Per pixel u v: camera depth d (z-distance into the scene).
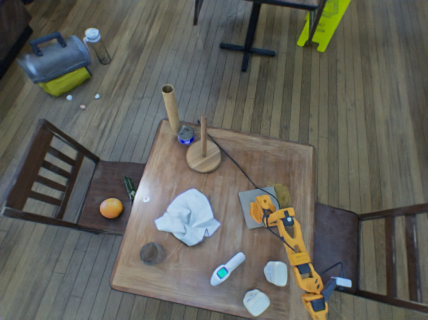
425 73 2.270
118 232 1.206
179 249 0.900
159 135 1.083
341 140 1.962
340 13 2.029
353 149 1.933
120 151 1.862
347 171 1.858
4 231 1.611
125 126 1.949
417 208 0.991
